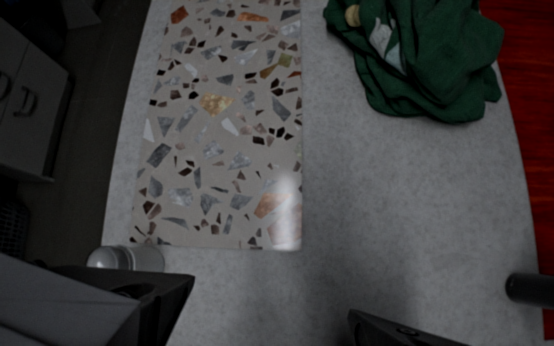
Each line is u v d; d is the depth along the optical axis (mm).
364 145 356
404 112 345
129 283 78
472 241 310
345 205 339
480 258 303
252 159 365
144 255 307
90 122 1380
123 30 1531
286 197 347
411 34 284
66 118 1410
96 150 1329
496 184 323
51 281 56
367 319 104
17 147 1077
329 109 375
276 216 342
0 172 1149
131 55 1466
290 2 429
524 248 298
